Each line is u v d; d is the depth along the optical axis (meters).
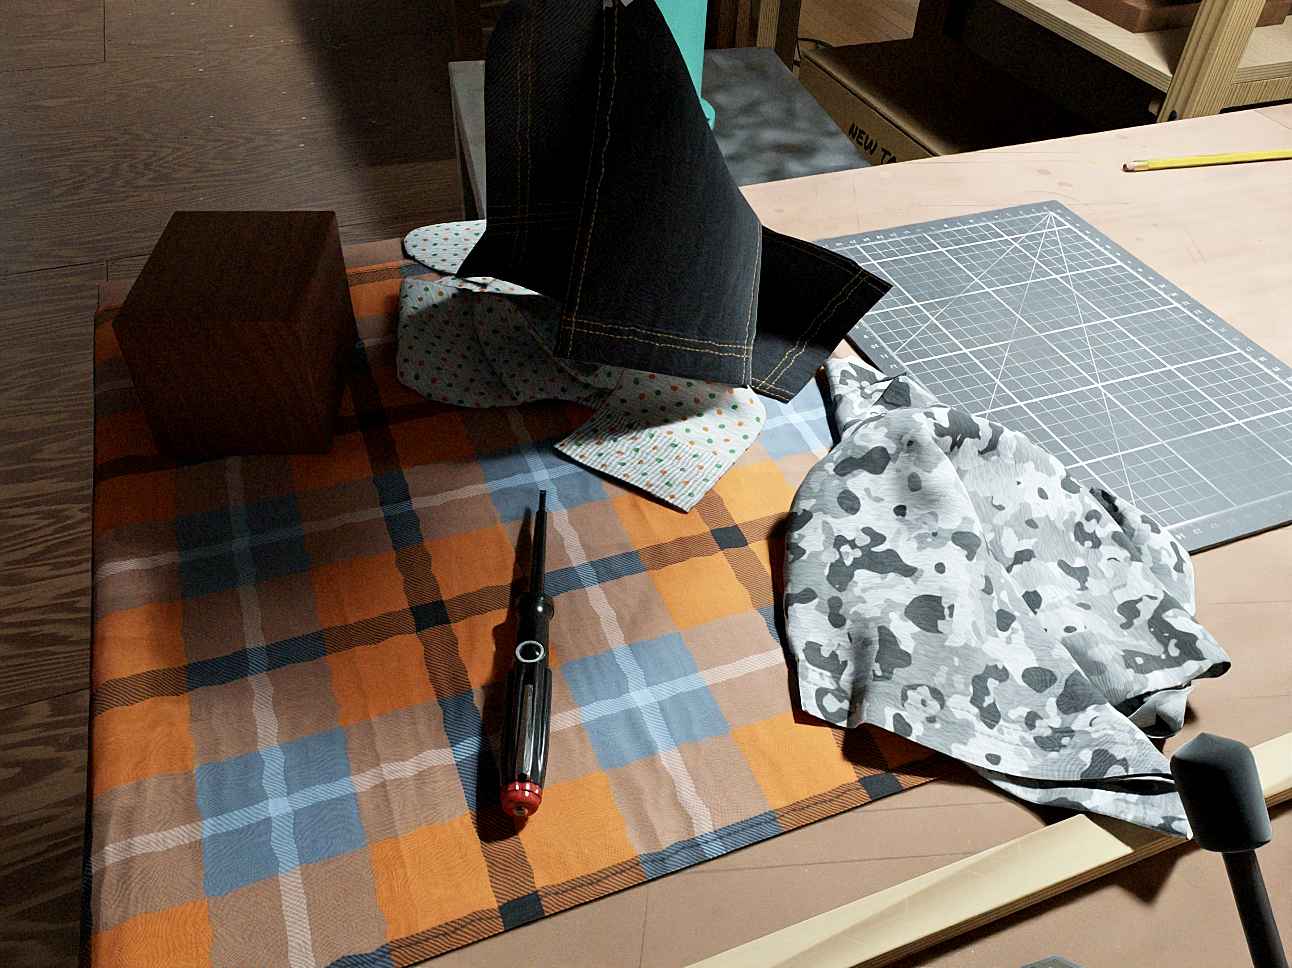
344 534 0.455
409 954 0.322
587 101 0.442
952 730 0.378
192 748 0.373
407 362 0.534
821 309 0.565
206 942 0.322
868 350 0.571
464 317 0.572
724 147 0.987
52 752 1.385
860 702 0.387
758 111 1.052
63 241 2.357
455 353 0.549
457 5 2.594
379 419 0.515
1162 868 0.355
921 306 0.607
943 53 1.671
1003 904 0.331
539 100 0.437
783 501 0.481
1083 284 0.632
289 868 0.341
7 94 2.938
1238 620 0.439
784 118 1.042
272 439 0.484
